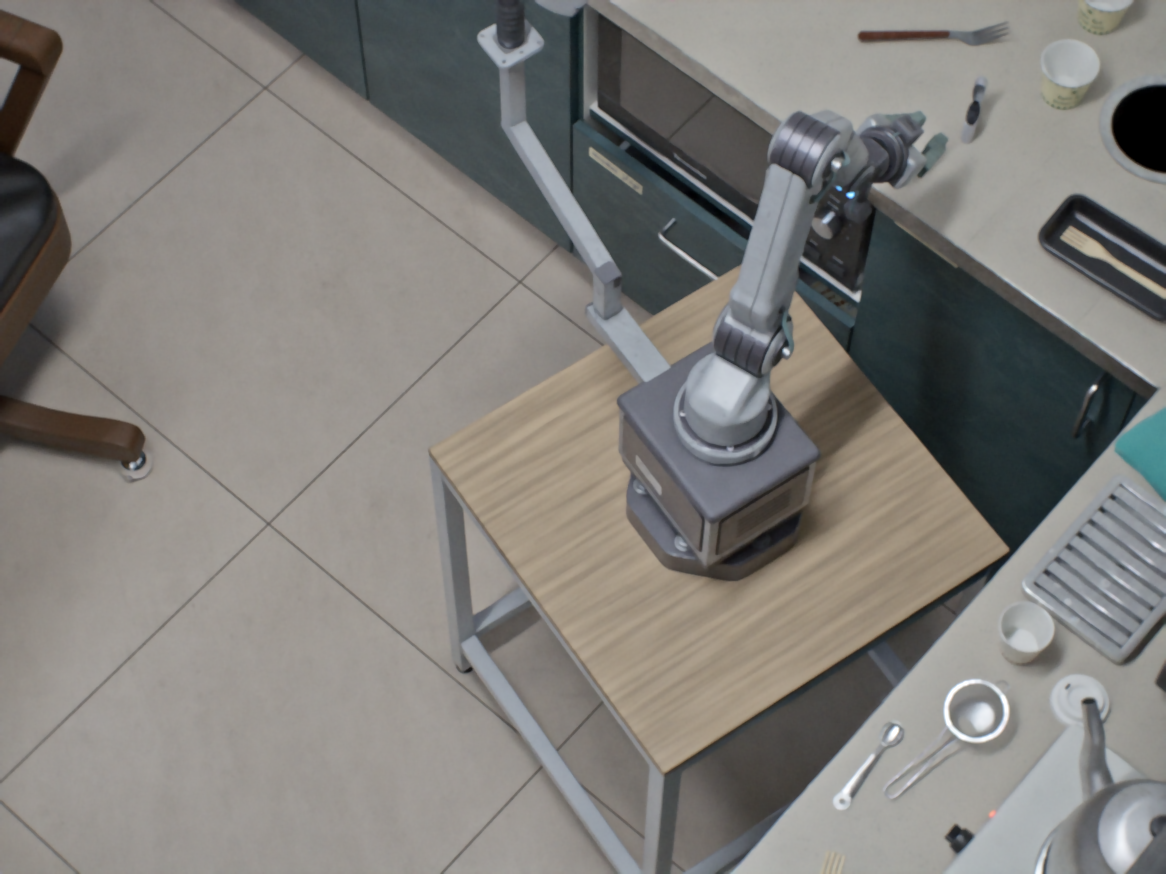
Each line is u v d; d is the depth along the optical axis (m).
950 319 3.422
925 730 2.908
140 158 4.355
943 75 3.334
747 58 3.348
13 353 4.177
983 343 3.406
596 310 3.115
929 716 2.916
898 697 2.927
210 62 4.449
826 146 2.686
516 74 3.049
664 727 3.093
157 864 3.770
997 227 3.224
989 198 3.244
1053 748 2.822
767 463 3.019
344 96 4.414
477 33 3.813
